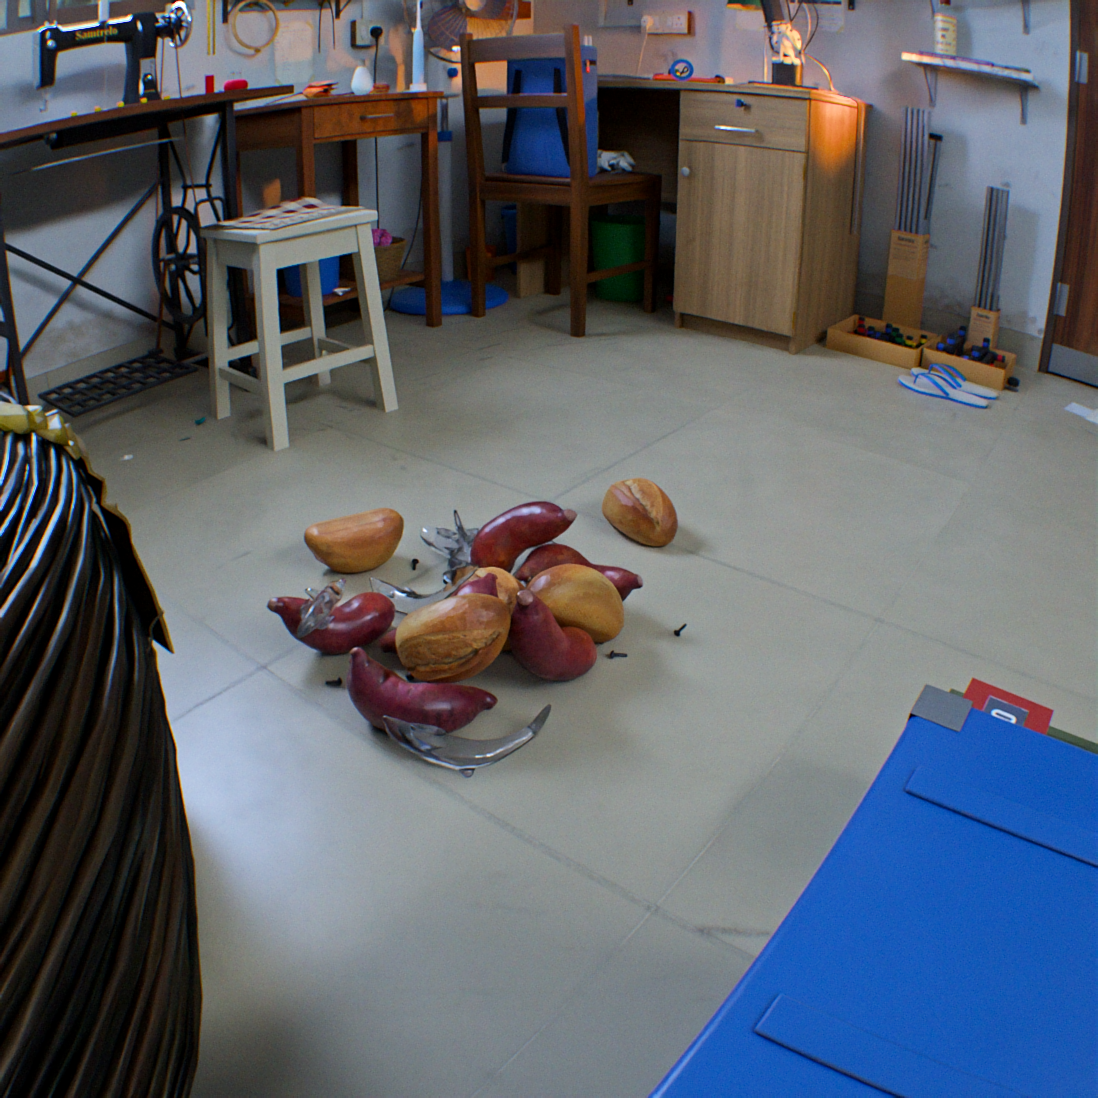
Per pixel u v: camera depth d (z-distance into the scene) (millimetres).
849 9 2196
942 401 2028
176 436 1778
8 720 432
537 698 1036
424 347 2315
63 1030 340
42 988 337
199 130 2036
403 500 1496
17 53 1489
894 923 357
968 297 2402
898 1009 314
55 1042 331
